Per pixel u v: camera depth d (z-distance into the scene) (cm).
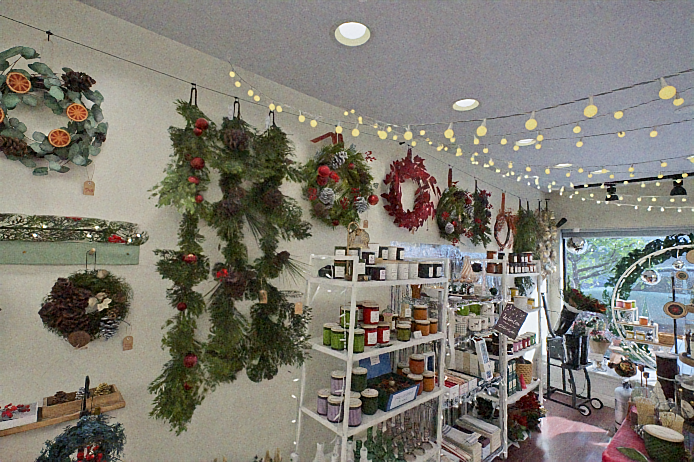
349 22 130.8
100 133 118.9
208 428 149.1
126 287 123.1
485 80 171.0
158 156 139.6
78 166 122.0
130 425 129.8
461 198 282.5
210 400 150.1
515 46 143.0
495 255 278.6
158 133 140.0
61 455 97.1
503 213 336.5
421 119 221.8
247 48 149.6
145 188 136.1
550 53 147.2
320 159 180.2
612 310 366.8
